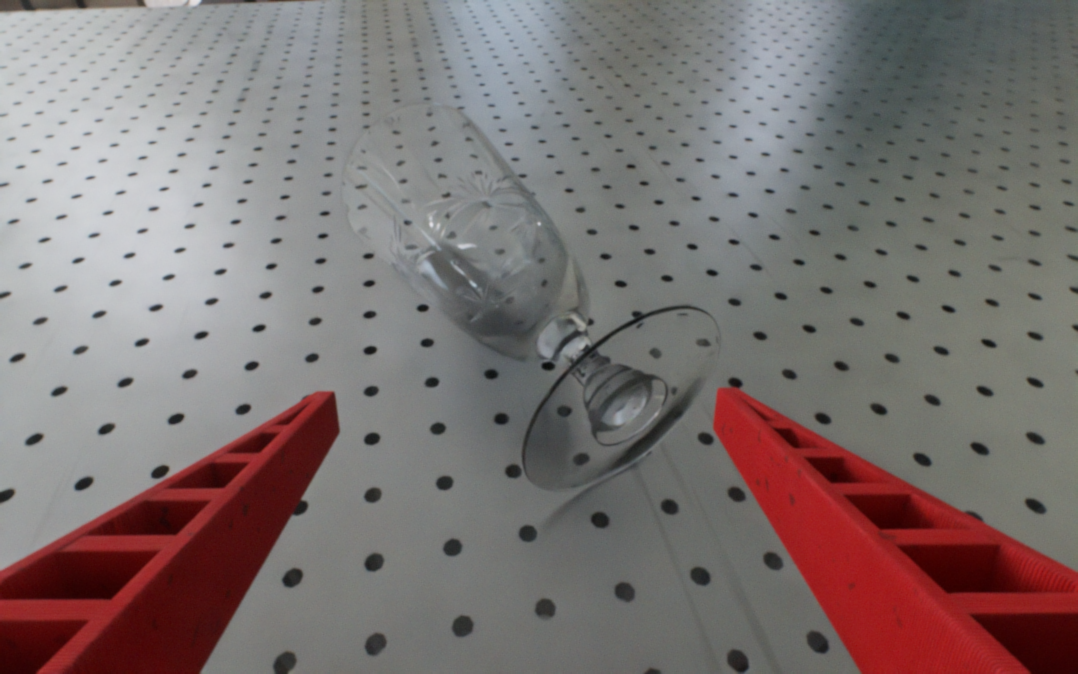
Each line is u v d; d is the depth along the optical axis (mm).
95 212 334
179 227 323
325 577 176
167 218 330
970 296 282
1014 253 310
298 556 181
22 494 197
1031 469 208
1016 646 56
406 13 669
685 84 500
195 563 68
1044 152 404
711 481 203
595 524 200
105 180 363
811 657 161
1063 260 306
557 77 511
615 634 165
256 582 175
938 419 225
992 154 401
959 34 622
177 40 584
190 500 77
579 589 174
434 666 158
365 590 174
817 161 391
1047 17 678
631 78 511
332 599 171
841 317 270
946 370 244
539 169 379
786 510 87
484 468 206
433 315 268
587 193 356
